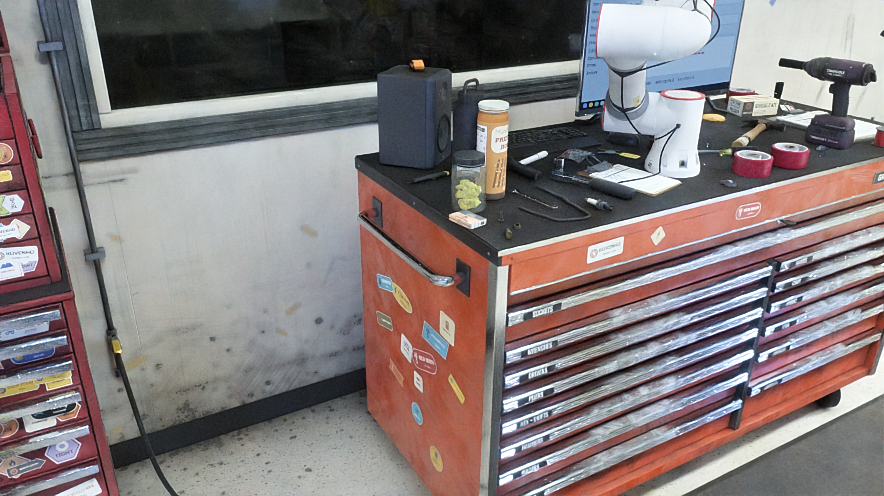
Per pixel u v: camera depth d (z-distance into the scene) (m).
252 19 5.600
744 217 1.913
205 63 5.546
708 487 2.372
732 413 2.350
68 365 1.544
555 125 2.439
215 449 2.526
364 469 2.440
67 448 1.641
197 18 5.397
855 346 2.556
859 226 2.318
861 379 2.941
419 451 2.159
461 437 1.882
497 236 1.588
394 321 2.122
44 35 1.841
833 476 2.420
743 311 2.128
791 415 2.724
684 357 2.037
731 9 2.505
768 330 2.212
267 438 2.581
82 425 1.621
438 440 2.018
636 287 1.861
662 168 1.962
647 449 2.177
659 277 1.842
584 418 1.907
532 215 1.701
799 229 2.090
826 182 2.053
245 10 5.549
